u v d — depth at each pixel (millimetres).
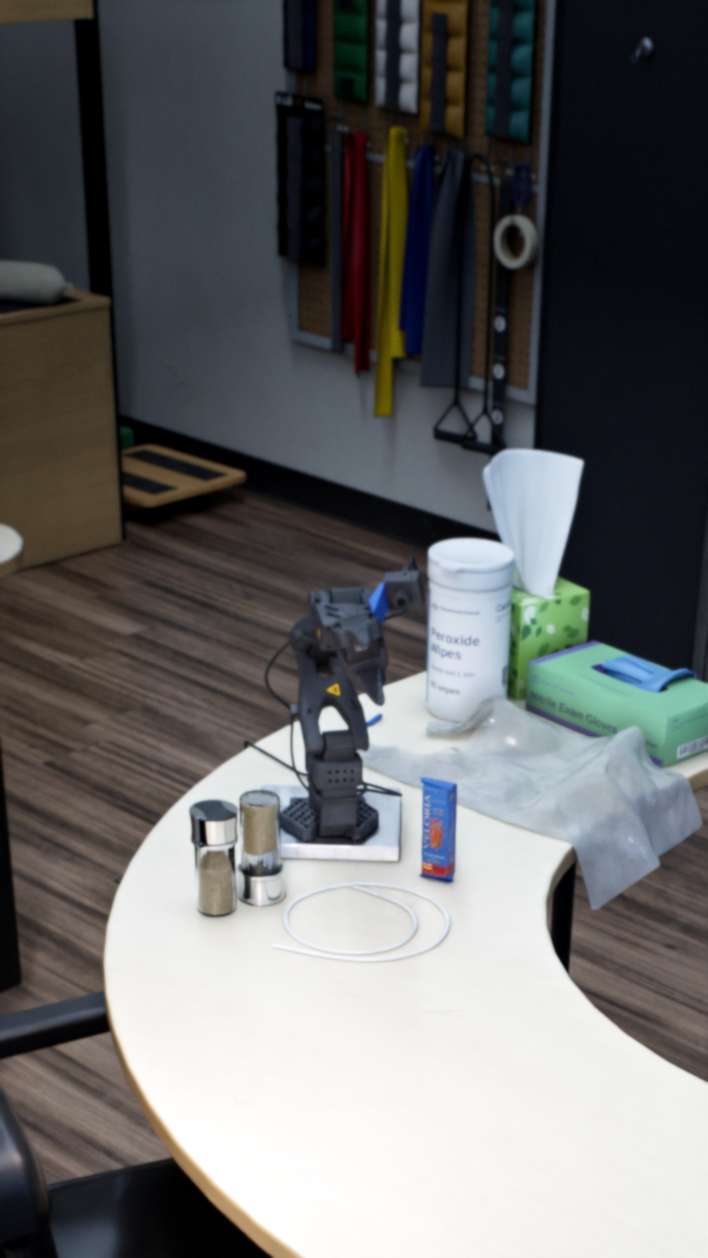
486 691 2694
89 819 4158
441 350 5252
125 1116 3272
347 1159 1866
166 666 4857
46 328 5142
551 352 4545
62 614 5113
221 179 5637
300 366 5705
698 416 4359
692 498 4446
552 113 4315
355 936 2215
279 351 5736
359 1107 1938
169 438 6158
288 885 2307
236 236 5680
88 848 4050
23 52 5955
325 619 2125
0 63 6034
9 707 4614
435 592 2642
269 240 5606
